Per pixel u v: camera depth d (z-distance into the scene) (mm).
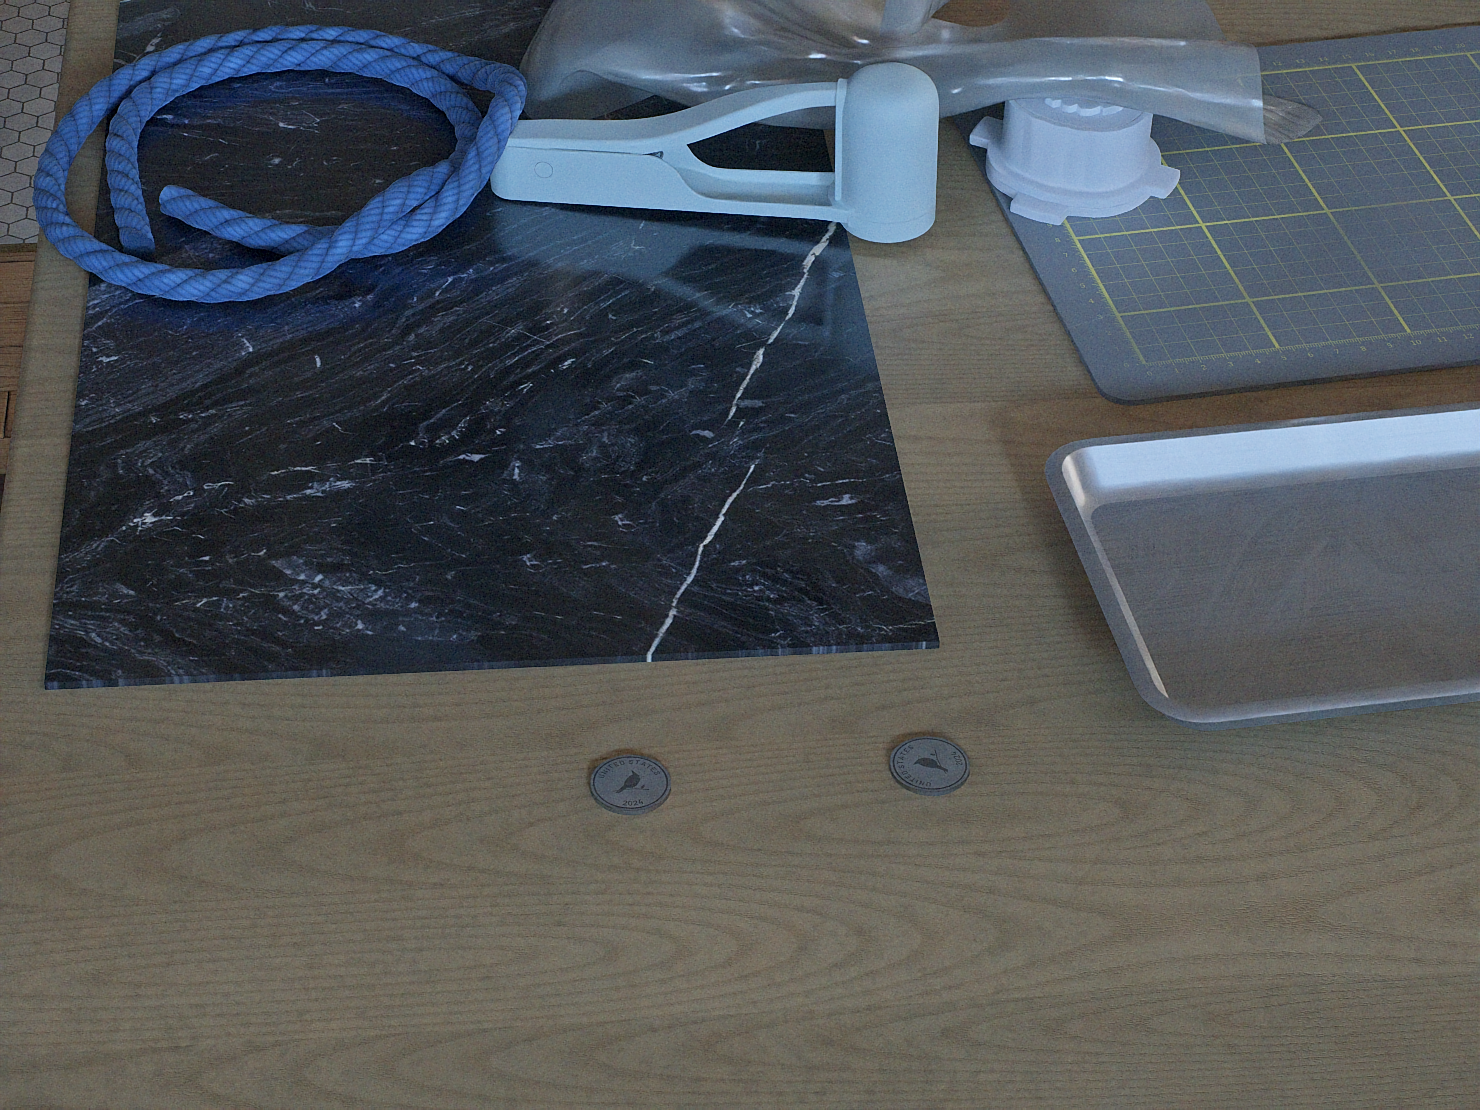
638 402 1047
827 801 903
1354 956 861
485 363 1062
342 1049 824
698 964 852
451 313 1084
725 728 926
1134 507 1012
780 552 986
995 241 1134
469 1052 825
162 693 932
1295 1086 823
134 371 1053
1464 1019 843
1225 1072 826
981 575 985
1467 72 1233
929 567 988
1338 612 974
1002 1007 842
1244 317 1096
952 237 1136
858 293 1101
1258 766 920
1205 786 912
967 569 987
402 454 1021
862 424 1040
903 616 964
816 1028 835
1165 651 957
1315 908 875
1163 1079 824
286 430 1029
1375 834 898
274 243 1103
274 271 1079
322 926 859
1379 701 918
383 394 1046
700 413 1043
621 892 872
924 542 997
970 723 931
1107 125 1129
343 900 867
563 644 949
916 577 979
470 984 844
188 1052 822
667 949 856
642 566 979
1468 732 934
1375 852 893
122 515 992
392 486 1007
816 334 1080
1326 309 1101
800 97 1104
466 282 1099
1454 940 866
